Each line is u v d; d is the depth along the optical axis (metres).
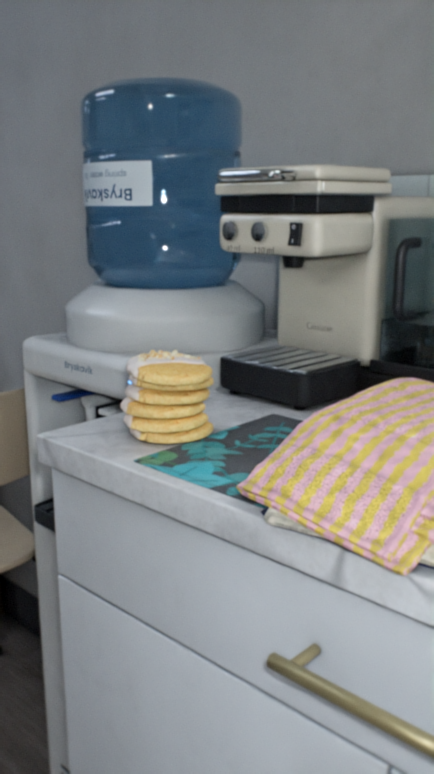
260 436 0.713
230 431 0.729
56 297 1.616
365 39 0.998
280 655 0.518
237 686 0.605
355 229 0.788
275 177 0.735
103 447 0.686
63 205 1.538
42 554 1.160
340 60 1.030
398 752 0.500
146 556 0.660
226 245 0.841
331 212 0.763
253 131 1.158
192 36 1.210
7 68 1.589
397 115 0.986
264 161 1.154
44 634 1.202
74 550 0.743
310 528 0.485
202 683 0.637
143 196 0.949
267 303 1.201
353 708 0.469
